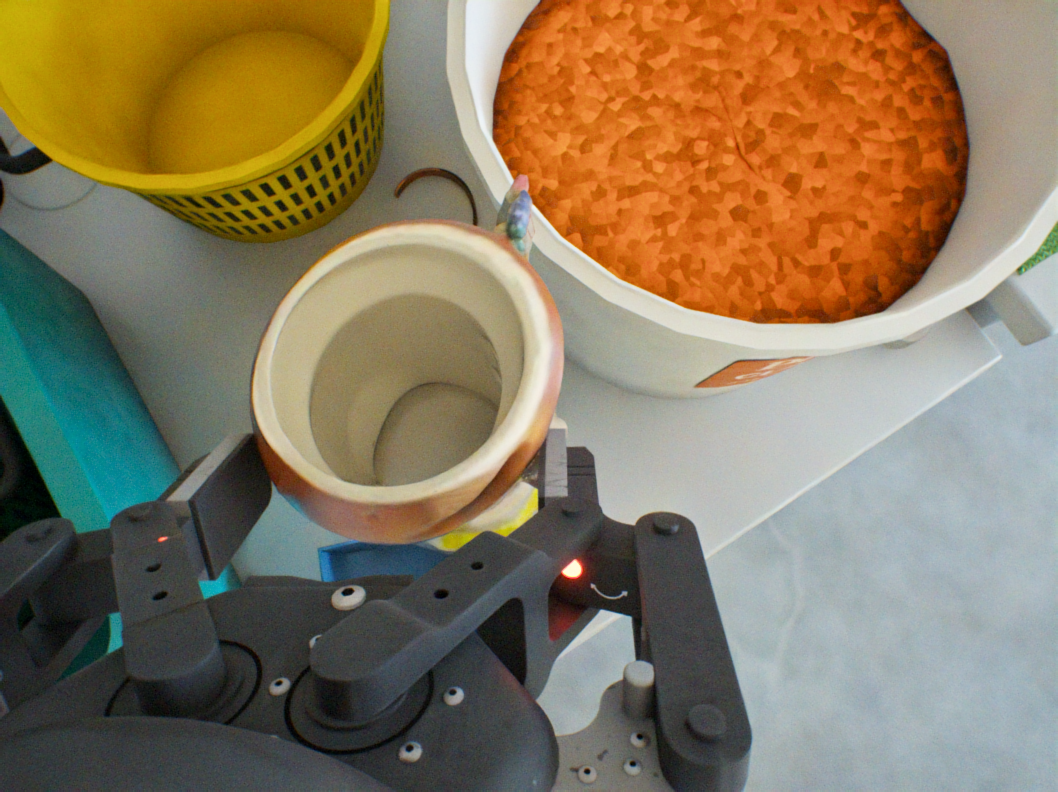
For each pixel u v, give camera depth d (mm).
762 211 343
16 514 384
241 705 102
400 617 106
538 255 282
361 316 201
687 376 378
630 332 325
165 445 454
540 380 163
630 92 359
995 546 1300
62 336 392
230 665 108
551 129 351
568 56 360
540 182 345
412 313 207
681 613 116
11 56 393
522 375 165
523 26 366
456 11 296
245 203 413
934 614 1275
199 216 432
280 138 507
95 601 147
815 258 341
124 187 370
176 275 488
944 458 1333
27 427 295
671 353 333
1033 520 1310
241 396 471
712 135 354
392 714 100
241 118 510
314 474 164
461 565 121
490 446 160
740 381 396
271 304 484
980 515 1311
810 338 268
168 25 492
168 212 453
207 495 161
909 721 1238
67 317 418
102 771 62
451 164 506
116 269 489
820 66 361
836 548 1298
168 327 481
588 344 395
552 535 137
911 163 348
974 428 1344
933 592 1283
